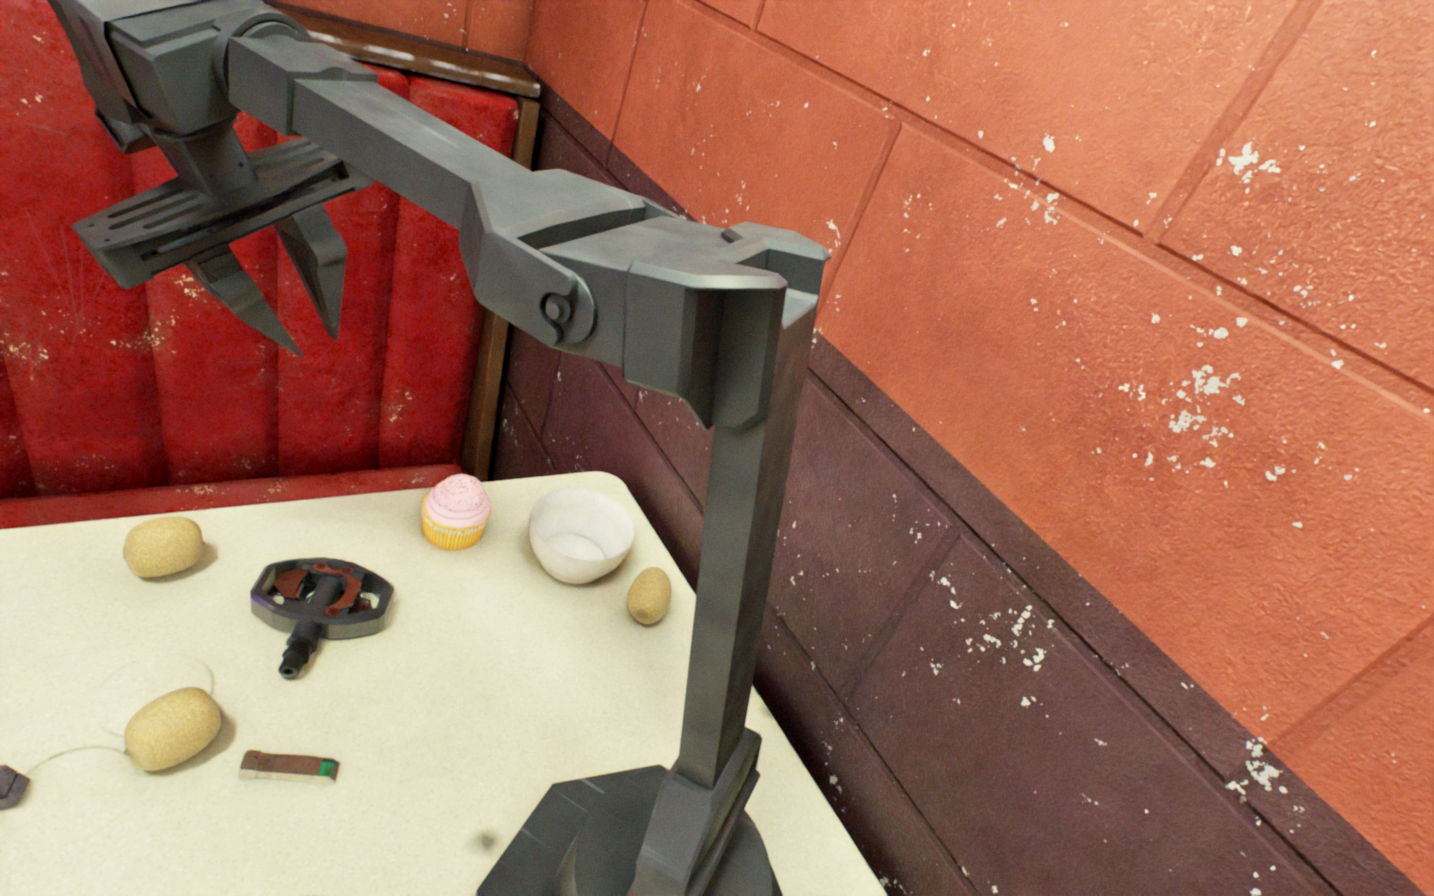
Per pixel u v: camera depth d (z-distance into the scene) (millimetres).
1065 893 446
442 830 478
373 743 507
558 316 241
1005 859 480
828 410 585
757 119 629
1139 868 409
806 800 588
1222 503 363
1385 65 302
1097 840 427
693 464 747
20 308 790
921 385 509
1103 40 393
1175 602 384
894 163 514
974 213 465
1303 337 332
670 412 775
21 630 486
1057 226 422
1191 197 365
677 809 355
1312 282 327
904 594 535
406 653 572
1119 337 398
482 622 619
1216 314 359
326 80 301
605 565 664
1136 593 400
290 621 540
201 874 415
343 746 499
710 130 684
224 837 433
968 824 502
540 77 984
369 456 1151
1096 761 425
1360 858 327
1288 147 331
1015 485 456
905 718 542
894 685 548
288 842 442
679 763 359
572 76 907
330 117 288
